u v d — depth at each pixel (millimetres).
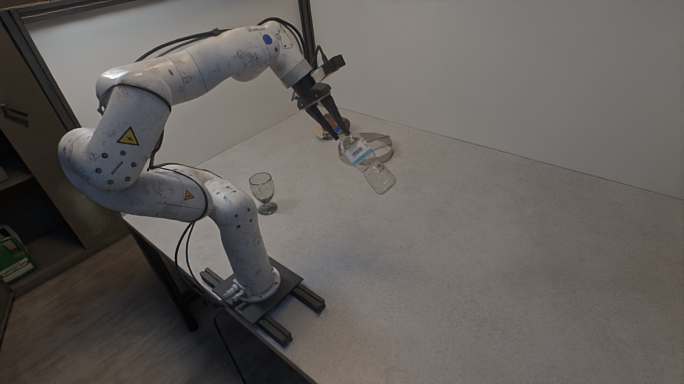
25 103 1890
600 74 1152
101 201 648
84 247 2394
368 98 1818
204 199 751
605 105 1186
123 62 1275
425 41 1472
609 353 814
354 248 1139
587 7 1089
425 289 994
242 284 949
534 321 891
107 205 652
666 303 898
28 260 2224
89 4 1118
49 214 2522
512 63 1303
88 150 531
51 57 1123
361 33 1649
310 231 1219
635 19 1034
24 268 2215
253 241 875
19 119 1895
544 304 925
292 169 1533
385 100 1755
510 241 1105
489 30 1296
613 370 785
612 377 774
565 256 1041
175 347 1822
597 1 1067
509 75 1330
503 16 1245
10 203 2339
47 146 2024
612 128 1206
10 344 1921
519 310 918
